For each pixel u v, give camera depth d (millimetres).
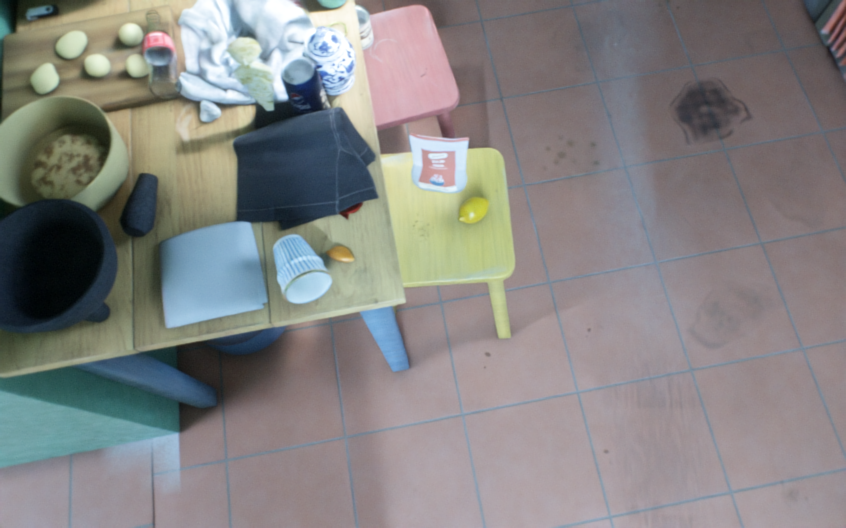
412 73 1490
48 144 1100
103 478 1614
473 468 1606
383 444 1630
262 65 979
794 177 1873
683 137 1928
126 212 1005
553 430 1634
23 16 1205
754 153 1904
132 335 983
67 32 1170
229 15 1176
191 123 1115
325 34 1024
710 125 1939
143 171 1083
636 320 1732
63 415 1232
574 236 1821
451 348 1714
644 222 1832
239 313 992
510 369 1691
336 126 1051
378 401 1669
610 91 1990
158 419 1540
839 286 1754
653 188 1870
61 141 1085
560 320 1736
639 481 1588
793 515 1554
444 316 1746
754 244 1802
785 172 1880
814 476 1584
